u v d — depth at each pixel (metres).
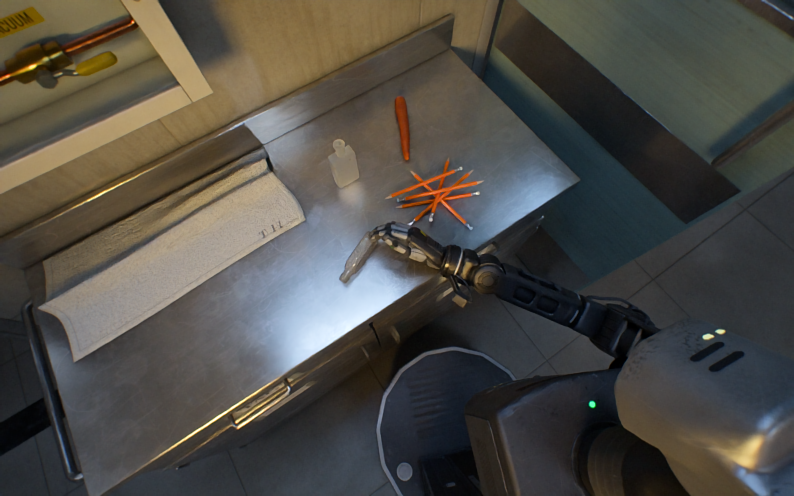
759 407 0.144
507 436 0.320
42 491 1.362
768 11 0.556
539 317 1.558
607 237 1.104
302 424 1.426
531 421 0.324
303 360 0.698
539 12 0.897
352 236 0.791
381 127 0.896
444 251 0.713
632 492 0.237
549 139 1.095
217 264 0.769
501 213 0.803
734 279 1.600
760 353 0.163
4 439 1.428
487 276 0.683
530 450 0.316
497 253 0.848
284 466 1.375
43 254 0.776
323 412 1.440
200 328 0.725
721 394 0.154
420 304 0.989
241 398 0.675
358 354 1.070
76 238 0.791
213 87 0.716
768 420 0.140
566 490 0.304
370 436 1.406
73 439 0.656
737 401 0.149
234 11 0.629
